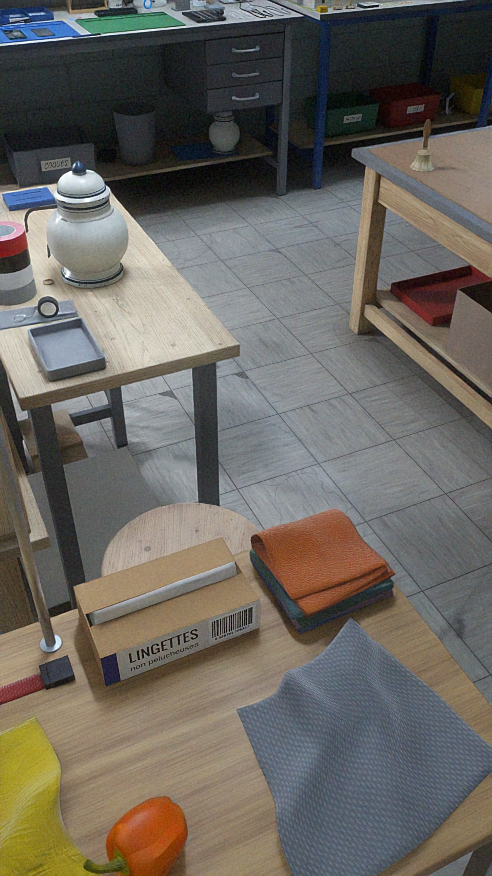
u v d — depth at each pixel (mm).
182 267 3679
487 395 2901
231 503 2451
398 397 2889
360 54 4768
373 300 3143
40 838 815
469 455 2636
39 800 837
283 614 1068
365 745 905
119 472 2273
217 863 818
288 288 3526
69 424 2453
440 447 2668
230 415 2800
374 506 2444
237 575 1044
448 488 2509
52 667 988
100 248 1601
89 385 1412
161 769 897
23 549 900
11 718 946
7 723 941
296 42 4553
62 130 4149
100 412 2546
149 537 1492
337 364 3055
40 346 1486
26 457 2617
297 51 4588
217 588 1026
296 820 837
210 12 3751
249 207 4220
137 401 2862
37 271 1729
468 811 862
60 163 3957
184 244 3868
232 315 3340
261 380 2969
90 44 3471
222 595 1017
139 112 4185
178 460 2609
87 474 2265
